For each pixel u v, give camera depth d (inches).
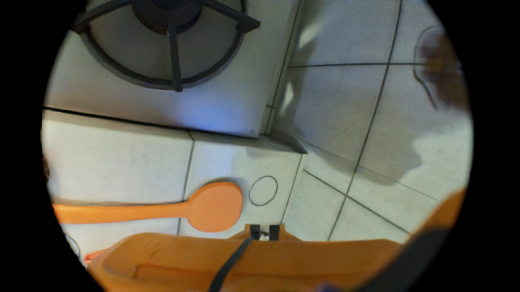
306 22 15.99
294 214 14.26
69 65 7.39
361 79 11.02
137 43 8.64
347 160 11.21
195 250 4.48
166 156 9.25
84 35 7.31
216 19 10.10
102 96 8.52
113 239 8.89
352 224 10.26
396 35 9.33
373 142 9.97
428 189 7.39
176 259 4.05
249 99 12.41
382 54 9.99
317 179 12.90
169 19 7.60
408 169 8.27
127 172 8.53
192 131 11.69
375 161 9.73
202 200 10.36
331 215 11.54
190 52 9.95
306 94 14.93
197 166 10.17
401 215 8.19
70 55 7.29
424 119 7.92
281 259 4.24
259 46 11.77
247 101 12.38
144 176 8.97
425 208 7.35
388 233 8.53
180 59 9.80
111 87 8.62
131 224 9.20
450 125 6.92
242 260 4.18
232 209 11.29
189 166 9.96
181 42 9.60
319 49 14.31
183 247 4.56
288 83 17.09
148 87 9.40
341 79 12.28
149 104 9.70
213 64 10.65
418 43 8.30
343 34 12.48
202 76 10.35
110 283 2.54
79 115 8.45
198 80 10.48
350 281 3.51
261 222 13.66
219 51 10.62
